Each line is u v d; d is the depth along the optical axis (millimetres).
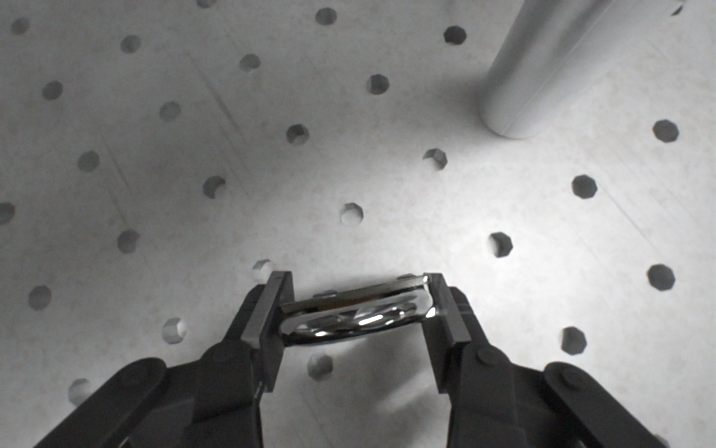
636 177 150
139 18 181
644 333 137
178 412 73
